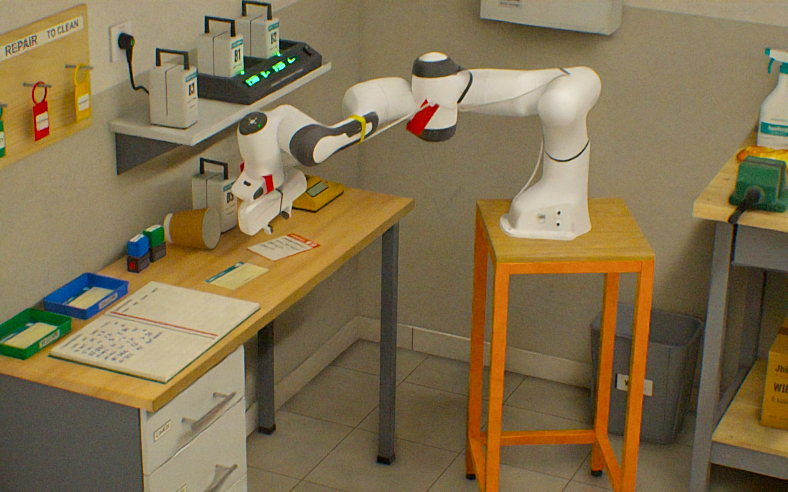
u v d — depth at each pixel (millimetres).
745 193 3901
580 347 4988
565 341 5003
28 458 3476
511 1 4568
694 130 4593
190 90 3727
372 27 4919
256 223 3844
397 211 4227
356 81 4980
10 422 3462
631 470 4119
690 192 4662
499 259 3870
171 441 3405
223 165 4021
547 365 5048
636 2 4538
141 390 3291
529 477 4519
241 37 3945
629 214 4135
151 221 4039
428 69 3906
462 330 5148
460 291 5103
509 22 4723
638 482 4501
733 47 4463
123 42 3744
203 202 4058
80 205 3744
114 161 3840
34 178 3563
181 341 3470
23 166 3518
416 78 3933
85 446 3391
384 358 4453
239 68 3962
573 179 3954
